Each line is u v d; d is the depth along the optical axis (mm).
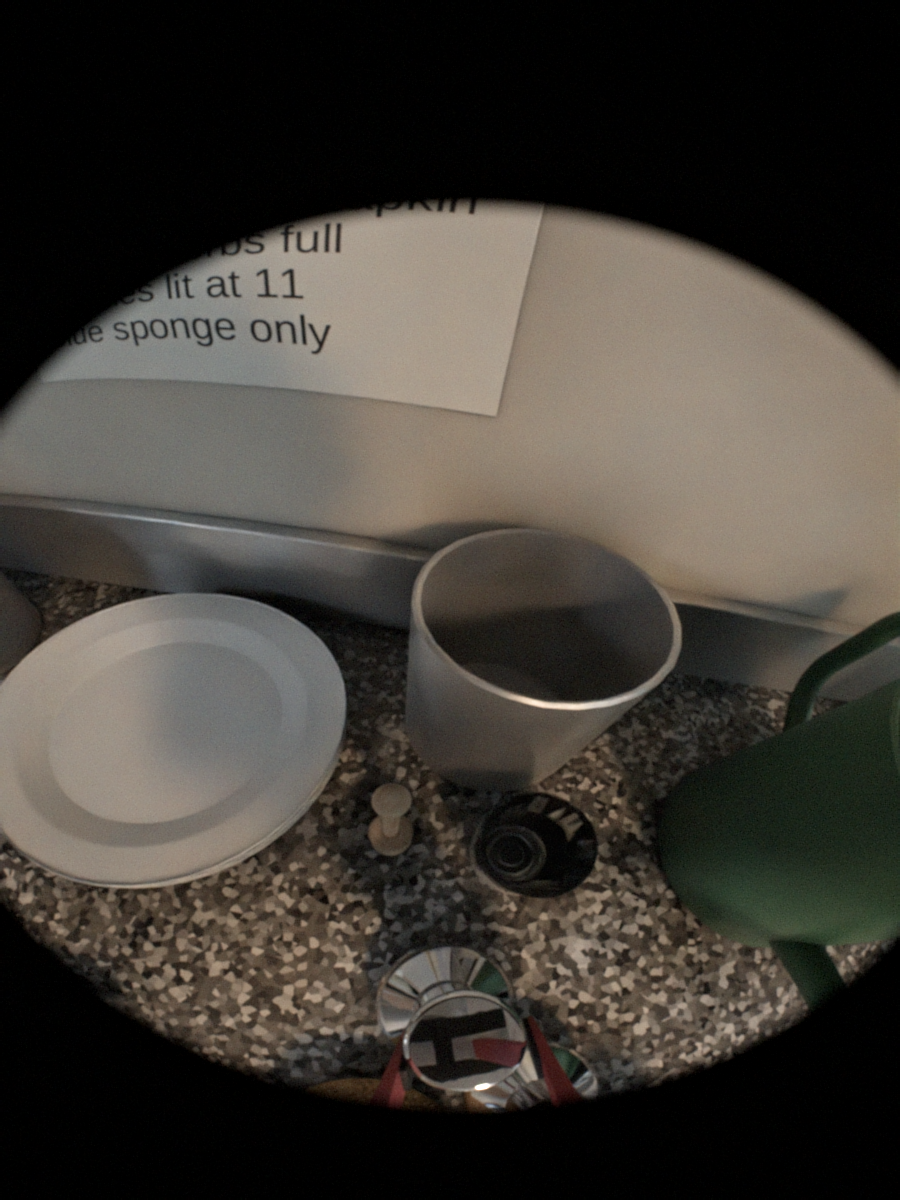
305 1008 181
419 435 193
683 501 205
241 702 248
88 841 187
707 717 302
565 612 239
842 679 300
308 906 209
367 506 233
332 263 131
